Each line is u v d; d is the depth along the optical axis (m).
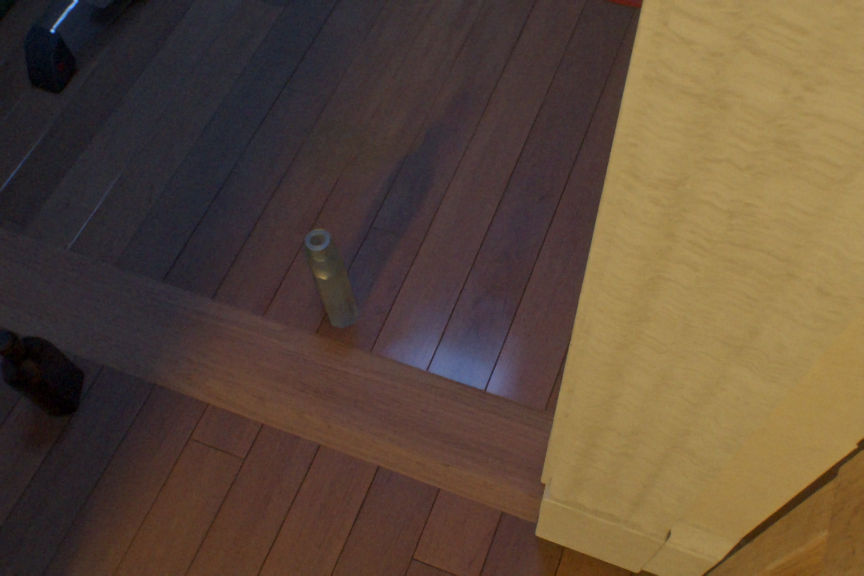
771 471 0.647
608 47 1.389
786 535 0.609
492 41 1.410
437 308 1.166
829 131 0.316
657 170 0.366
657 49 0.334
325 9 1.469
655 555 0.908
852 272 0.375
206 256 1.229
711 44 0.297
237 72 1.407
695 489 0.685
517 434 1.066
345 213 1.254
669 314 0.471
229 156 1.319
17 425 1.114
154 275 1.218
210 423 1.101
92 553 1.026
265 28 1.454
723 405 0.545
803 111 0.312
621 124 0.435
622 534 0.859
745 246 0.395
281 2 1.484
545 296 1.166
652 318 0.484
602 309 0.493
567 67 1.372
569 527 0.914
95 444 1.095
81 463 1.083
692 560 0.871
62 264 1.232
